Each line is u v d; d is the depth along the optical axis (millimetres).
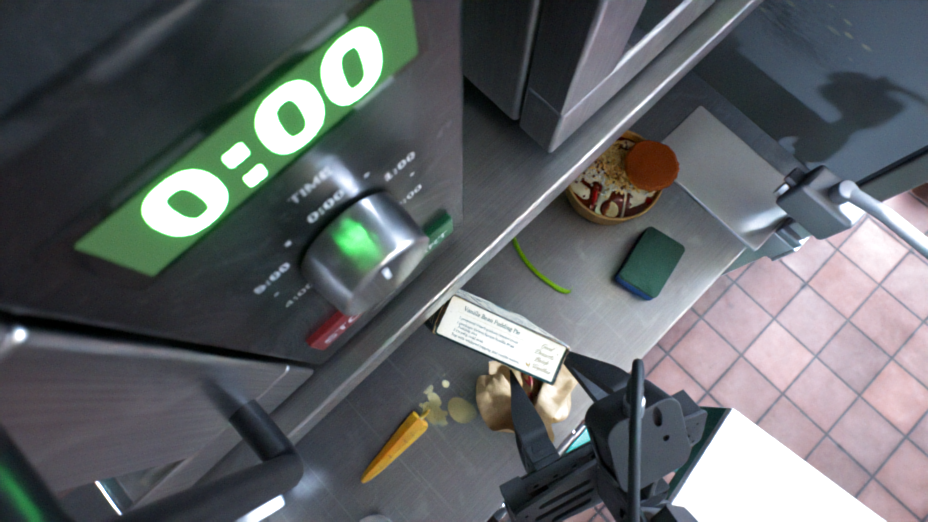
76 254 102
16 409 126
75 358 128
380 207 181
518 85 321
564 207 910
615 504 367
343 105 130
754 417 1693
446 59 153
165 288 134
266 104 109
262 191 134
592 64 268
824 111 974
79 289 111
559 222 904
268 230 151
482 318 429
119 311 127
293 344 248
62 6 81
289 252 172
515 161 372
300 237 169
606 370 434
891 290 1786
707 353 1739
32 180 84
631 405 270
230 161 114
